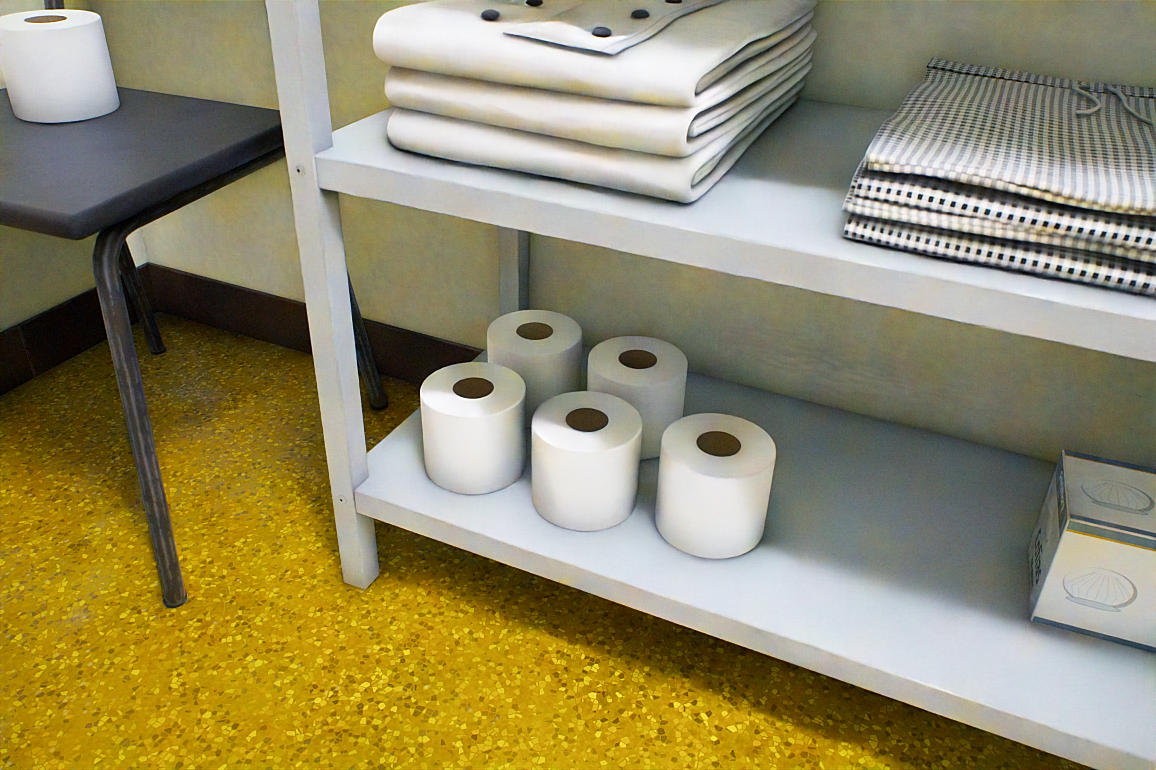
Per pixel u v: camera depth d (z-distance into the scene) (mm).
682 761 902
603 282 1237
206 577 1095
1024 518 999
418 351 1422
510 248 1235
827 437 1117
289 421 1367
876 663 827
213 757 894
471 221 1280
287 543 1148
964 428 1119
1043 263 637
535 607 1068
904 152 673
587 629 1042
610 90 706
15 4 1288
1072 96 822
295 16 765
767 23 814
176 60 1369
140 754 895
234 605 1059
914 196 654
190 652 1001
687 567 924
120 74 1428
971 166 638
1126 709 791
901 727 941
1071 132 731
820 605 885
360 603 1066
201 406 1394
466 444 976
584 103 725
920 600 893
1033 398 1067
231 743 907
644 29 759
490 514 984
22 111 1056
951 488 1040
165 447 1306
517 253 1234
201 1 1301
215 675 976
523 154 765
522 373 1082
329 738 915
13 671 974
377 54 786
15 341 1402
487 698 959
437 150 798
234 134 1039
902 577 919
